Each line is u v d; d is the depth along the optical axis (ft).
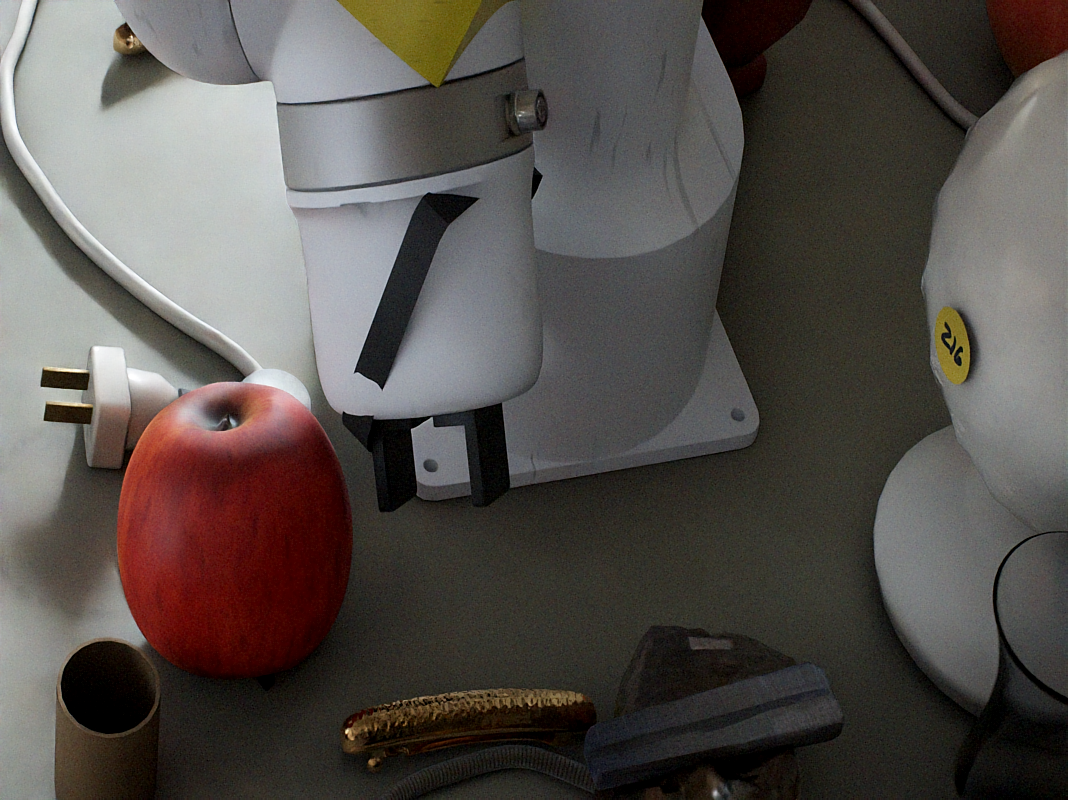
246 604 2.825
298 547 2.832
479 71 2.747
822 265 3.476
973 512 3.105
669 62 3.032
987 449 2.911
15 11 3.544
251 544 2.813
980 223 2.858
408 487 2.929
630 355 3.127
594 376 3.125
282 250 3.353
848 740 3.027
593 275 3.045
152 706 2.817
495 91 2.762
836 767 3.002
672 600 3.111
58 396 3.160
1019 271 2.814
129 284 3.261
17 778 2.837
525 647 3.040
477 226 2.773
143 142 3.431
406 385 2.804
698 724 2.818
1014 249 2.818
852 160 3.604
